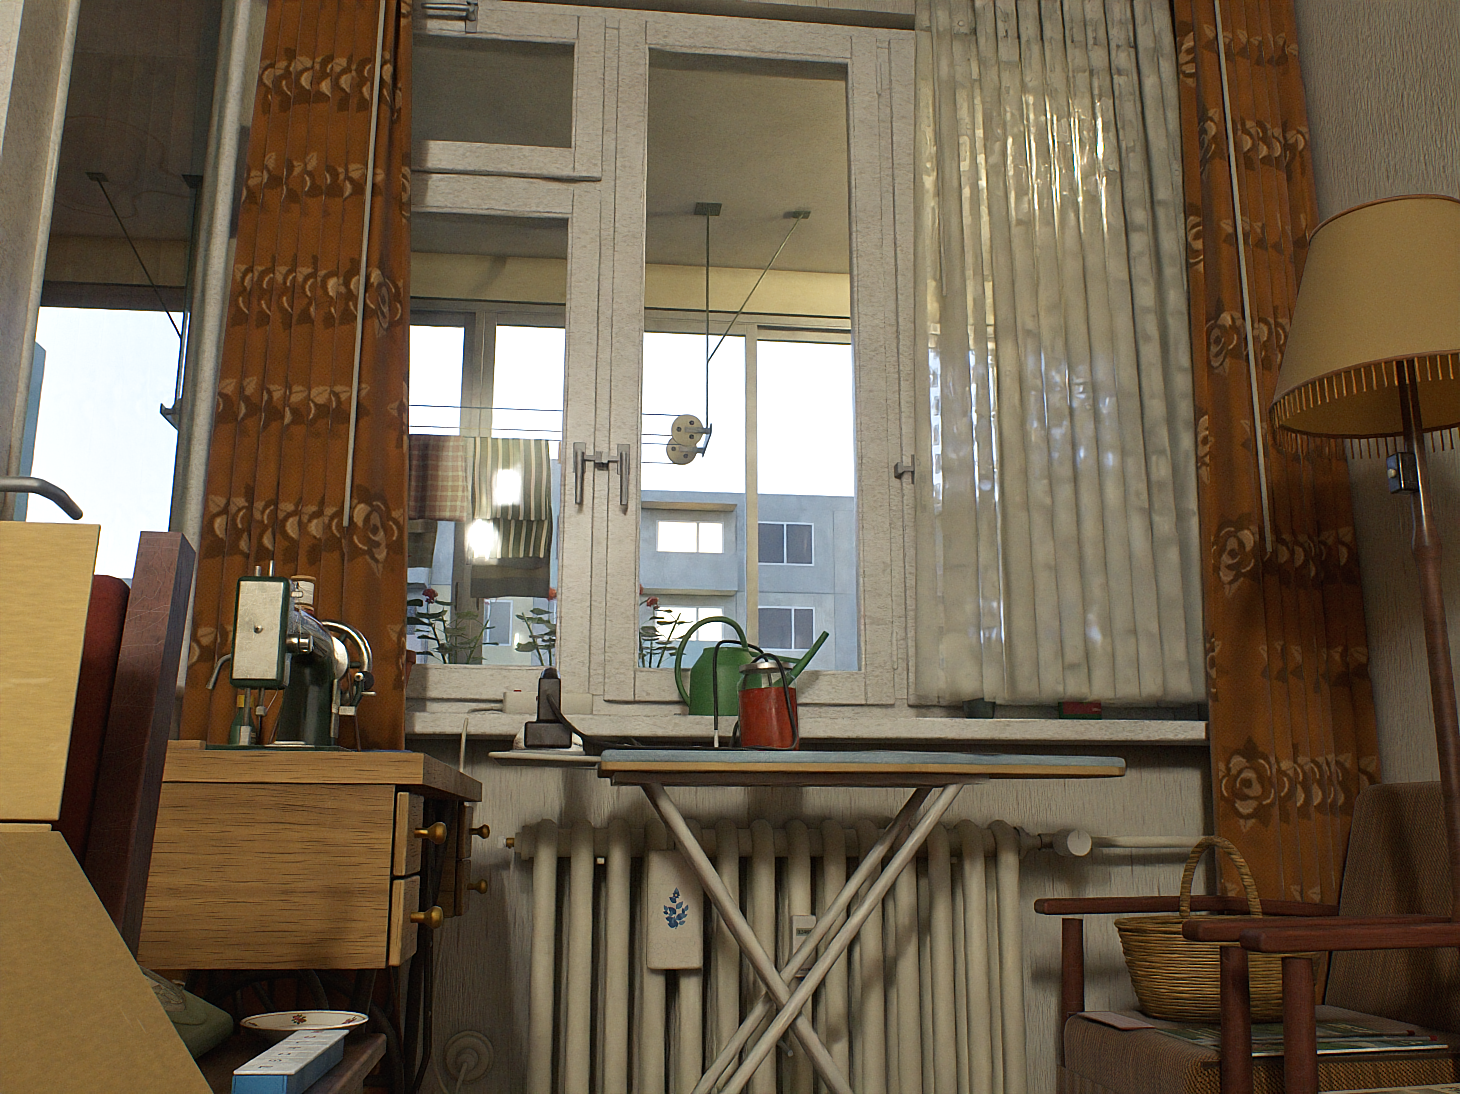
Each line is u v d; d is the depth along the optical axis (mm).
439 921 1200
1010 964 2132
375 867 1151
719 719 2164
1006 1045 2113
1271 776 2121
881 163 2623
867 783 1875
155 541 753
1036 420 2336
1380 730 2183
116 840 686
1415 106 2127
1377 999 1849
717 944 2095
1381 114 2220
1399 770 2128
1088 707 2328
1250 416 2283
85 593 633
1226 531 2255
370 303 2122
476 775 2224
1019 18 2490
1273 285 2356
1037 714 2417
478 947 2164
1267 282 2351
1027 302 2391
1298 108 2439
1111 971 2281
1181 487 2401
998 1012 2184
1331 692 2231
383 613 2059
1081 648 2222
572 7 2616
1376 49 2237
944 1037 2093
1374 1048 1547
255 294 2132
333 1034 947
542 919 2059
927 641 2197
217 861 1136
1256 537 2218
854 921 1823
